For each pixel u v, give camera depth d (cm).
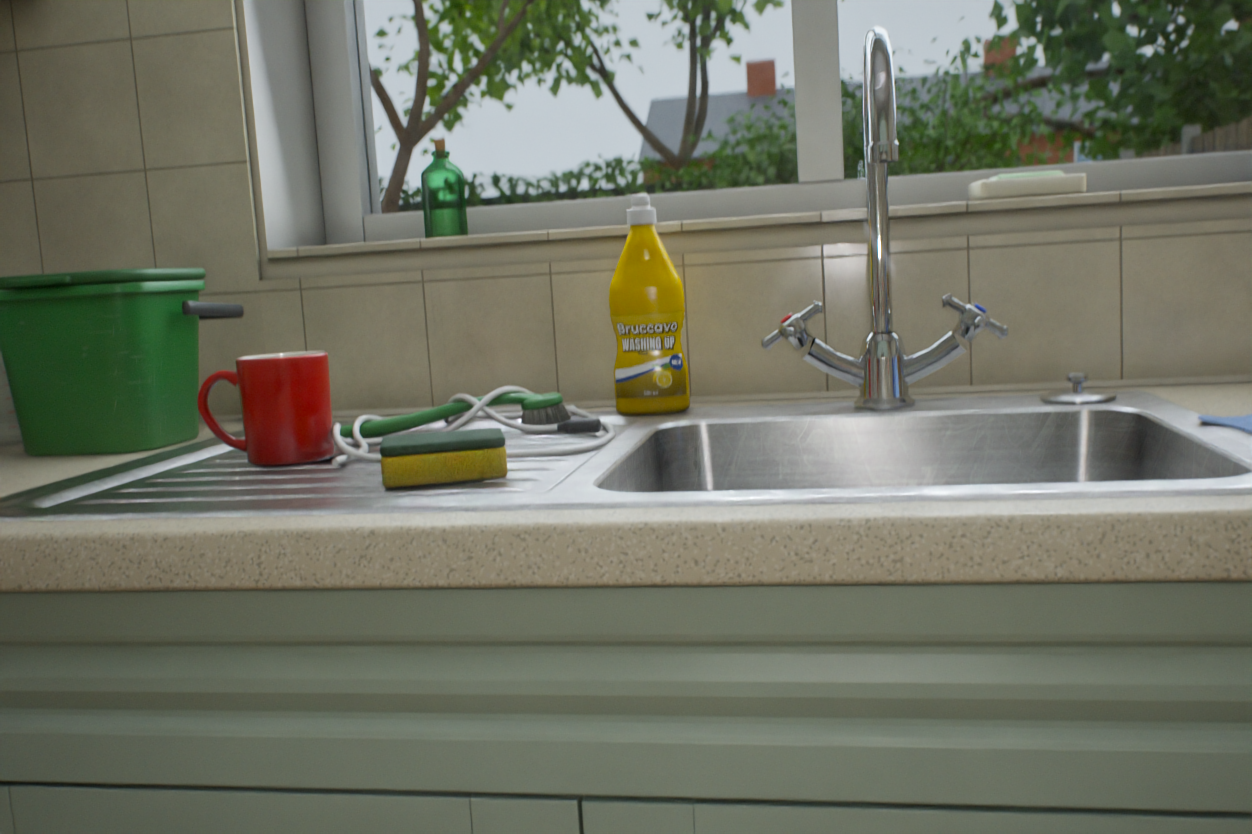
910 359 111.4
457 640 75.3
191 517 78.2
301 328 135.6
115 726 80.8
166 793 80.6
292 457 100.0
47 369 113.2
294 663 78.0
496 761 75.8
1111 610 67.5
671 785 73.8
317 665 77.7
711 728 73.4
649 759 73.8
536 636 74.2
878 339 111.0
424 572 71.2
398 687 76.4
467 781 76.3
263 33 137.1
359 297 133.8
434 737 76.4
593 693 74.0
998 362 122.0
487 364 132.1
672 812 74.0
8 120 138.9
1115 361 119.9
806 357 112.1
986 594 68.7
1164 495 66.8
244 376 99.7
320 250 134.0
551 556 69.5
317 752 78.0
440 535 70.6
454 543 70.6
